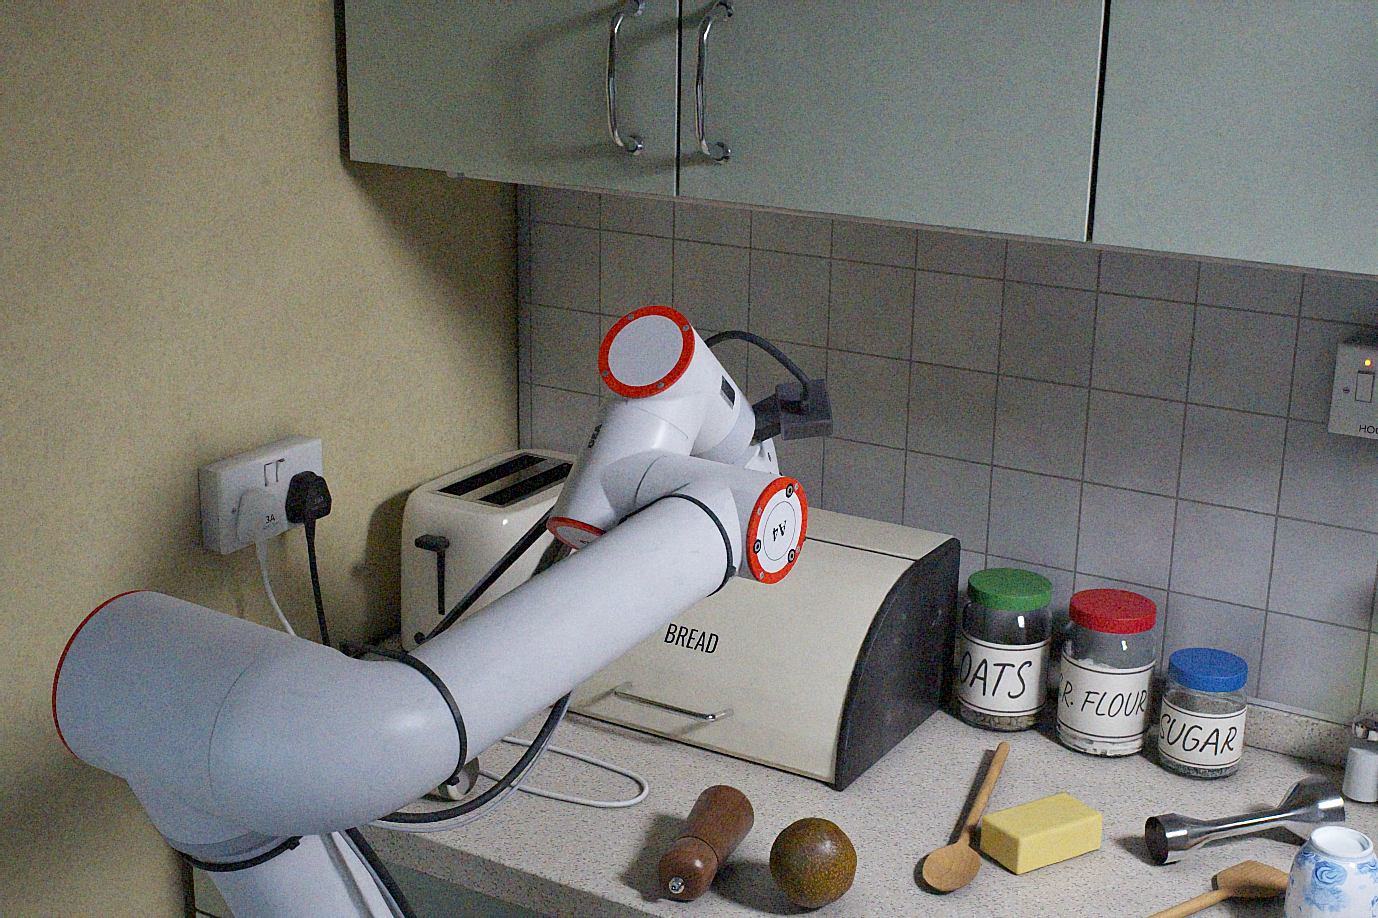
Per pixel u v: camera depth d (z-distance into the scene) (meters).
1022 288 1.960
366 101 1.949
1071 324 1.941
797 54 1.683
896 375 2.059
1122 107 1.543
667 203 2.158
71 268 1.710
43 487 1.724
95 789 1.841
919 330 2.032
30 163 1.652
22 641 1.733
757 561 1.366
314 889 1.248
